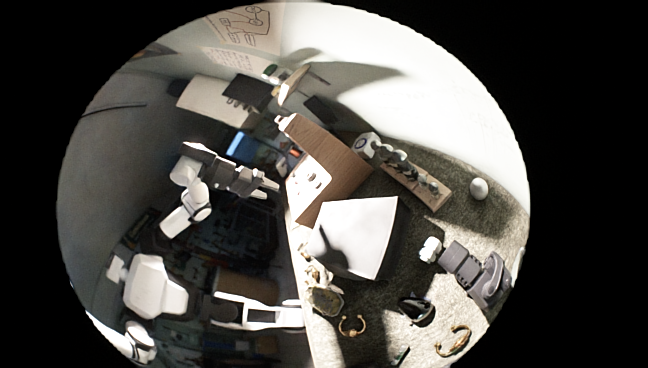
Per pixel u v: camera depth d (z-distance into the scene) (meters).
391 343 0.122
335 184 0.400
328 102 0.409
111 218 0.972
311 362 0.722
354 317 0.228
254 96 0.481
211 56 0.200
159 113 1.084
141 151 1.236
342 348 0.186
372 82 0.162
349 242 0.270
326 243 0.324
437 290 0.127
